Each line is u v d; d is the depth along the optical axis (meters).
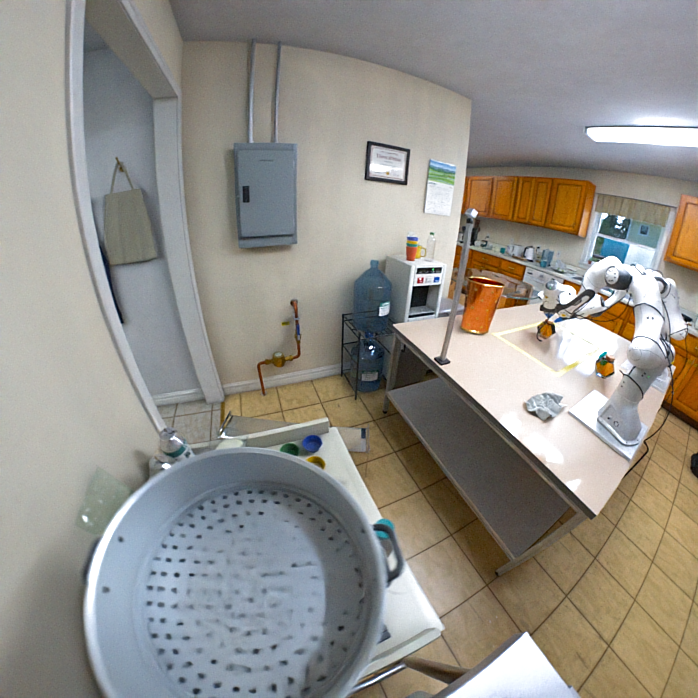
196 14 0.603
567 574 0.714
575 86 0.917
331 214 1.609
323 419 0.723
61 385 0.279
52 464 0.216
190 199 1.224
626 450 0.603
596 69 0.694
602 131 1.242
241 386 1.901
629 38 0.416
